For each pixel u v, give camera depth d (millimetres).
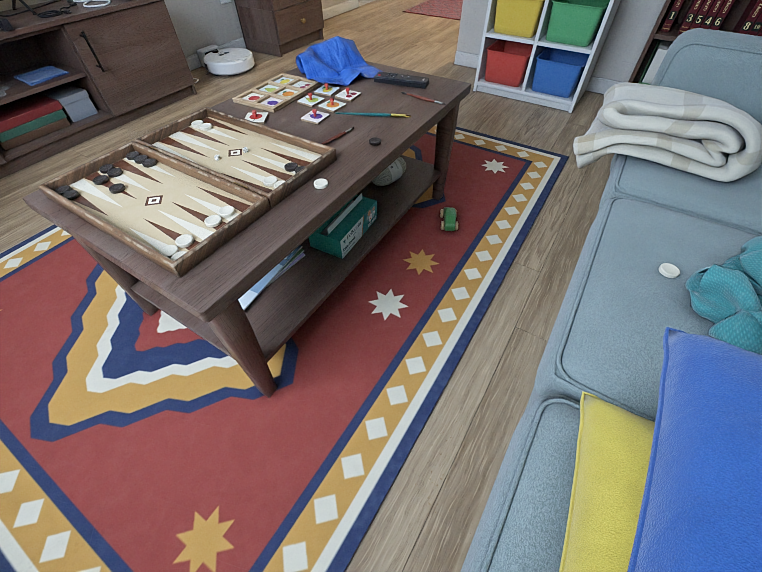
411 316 1085
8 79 1665
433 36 2947
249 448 839
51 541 720
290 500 769
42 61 1819
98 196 755
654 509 228
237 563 698
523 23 1866
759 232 725
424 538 729
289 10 2516
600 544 291
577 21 1742
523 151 1714
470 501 771
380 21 3257
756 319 449
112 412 896
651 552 210
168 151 875
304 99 1067
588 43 1788
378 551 715
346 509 757
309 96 1055
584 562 292
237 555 706
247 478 797
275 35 2539
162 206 730
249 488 784
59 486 786
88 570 690
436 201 1459
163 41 1920
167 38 1931
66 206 720
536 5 1784
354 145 899
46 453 832
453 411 901
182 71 2067
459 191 1503
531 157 1678
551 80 1967
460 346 1015
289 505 762
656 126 796
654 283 602
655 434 266
